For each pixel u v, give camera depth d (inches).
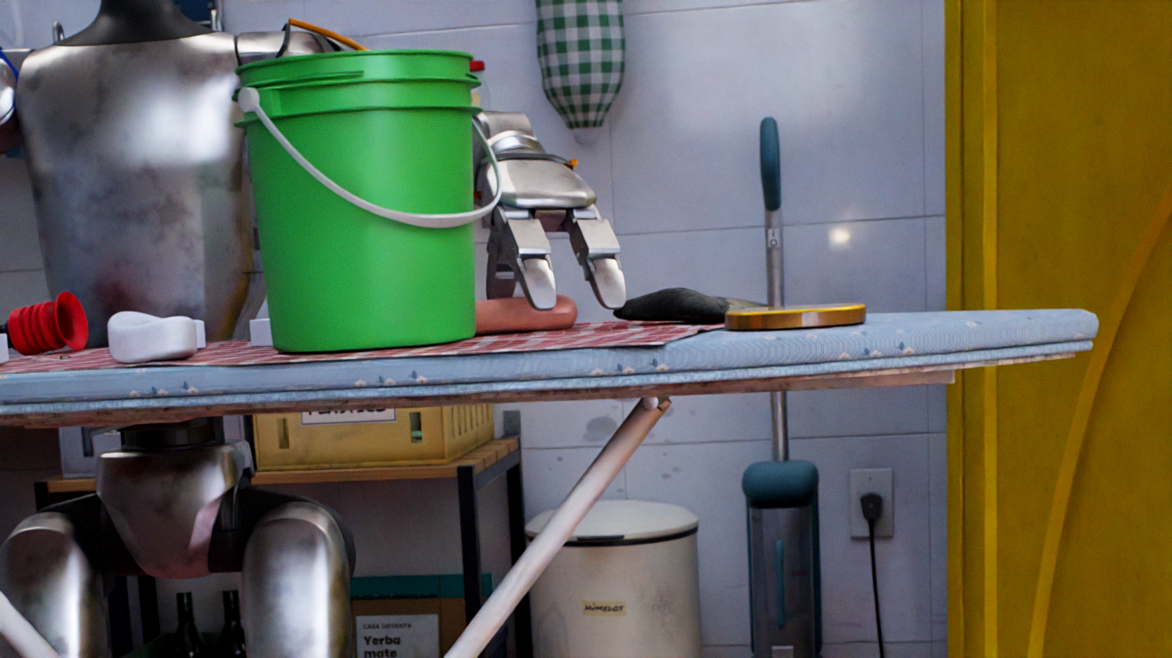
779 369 54.01
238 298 72.33
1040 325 56.13
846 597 141.72
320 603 72.63
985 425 90.54
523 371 53.89
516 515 143.00
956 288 91.65
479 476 127.81
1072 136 82.28
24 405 56.71
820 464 140.23
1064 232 83.60
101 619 75.10
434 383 54.50
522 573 60.78
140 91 70.43
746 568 142.57
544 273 61.23
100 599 75.03
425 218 56.00
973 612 93.26
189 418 63.55
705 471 141.74
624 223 139.40
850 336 54.14
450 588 144.92
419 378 54.42
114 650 150.18
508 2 137.88
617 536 129.61
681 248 139.04
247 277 72.39
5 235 147.39
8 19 144.22
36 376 56.45
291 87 55.60
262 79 56.41
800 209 137.14
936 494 139.25
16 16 137.49
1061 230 83.81
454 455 128.66
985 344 55.45
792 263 137.92
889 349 54.41
